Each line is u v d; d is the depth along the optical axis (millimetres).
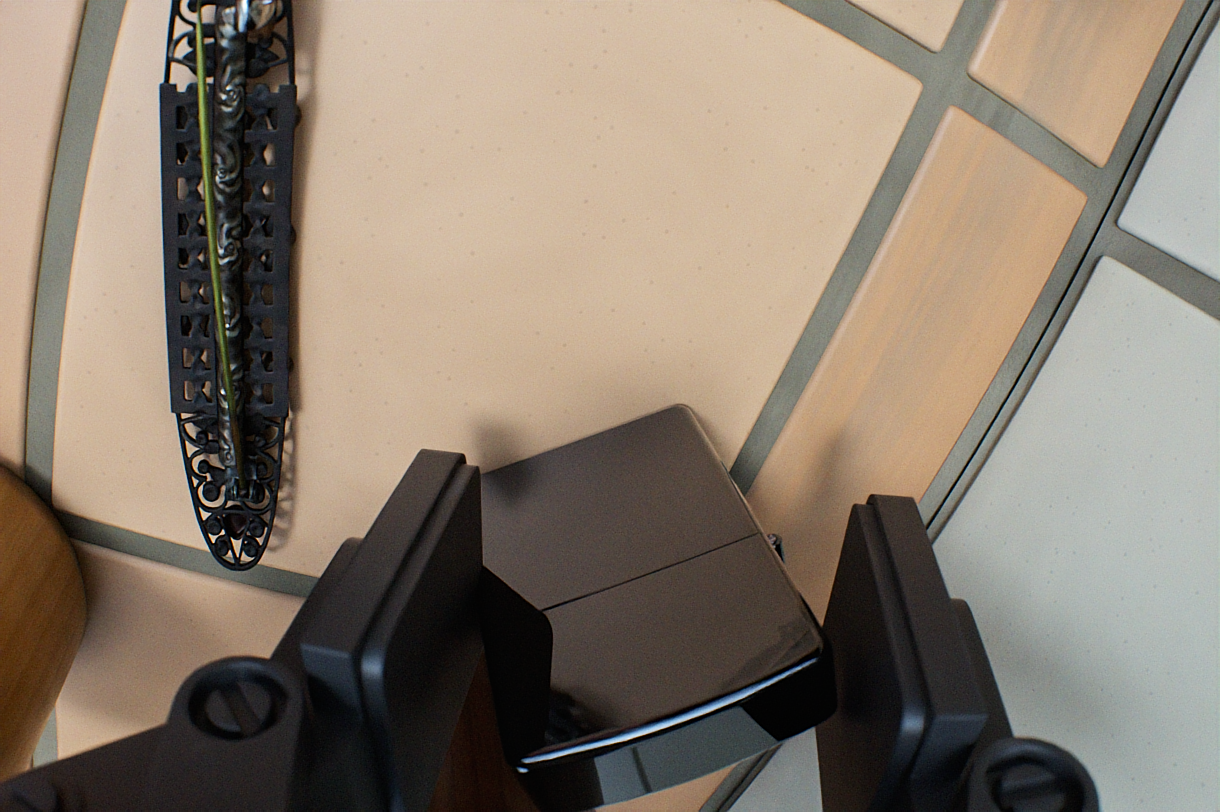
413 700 80
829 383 135
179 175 92
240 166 93
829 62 109
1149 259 121
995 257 131
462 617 99
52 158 90
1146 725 100
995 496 142
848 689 88
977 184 123
